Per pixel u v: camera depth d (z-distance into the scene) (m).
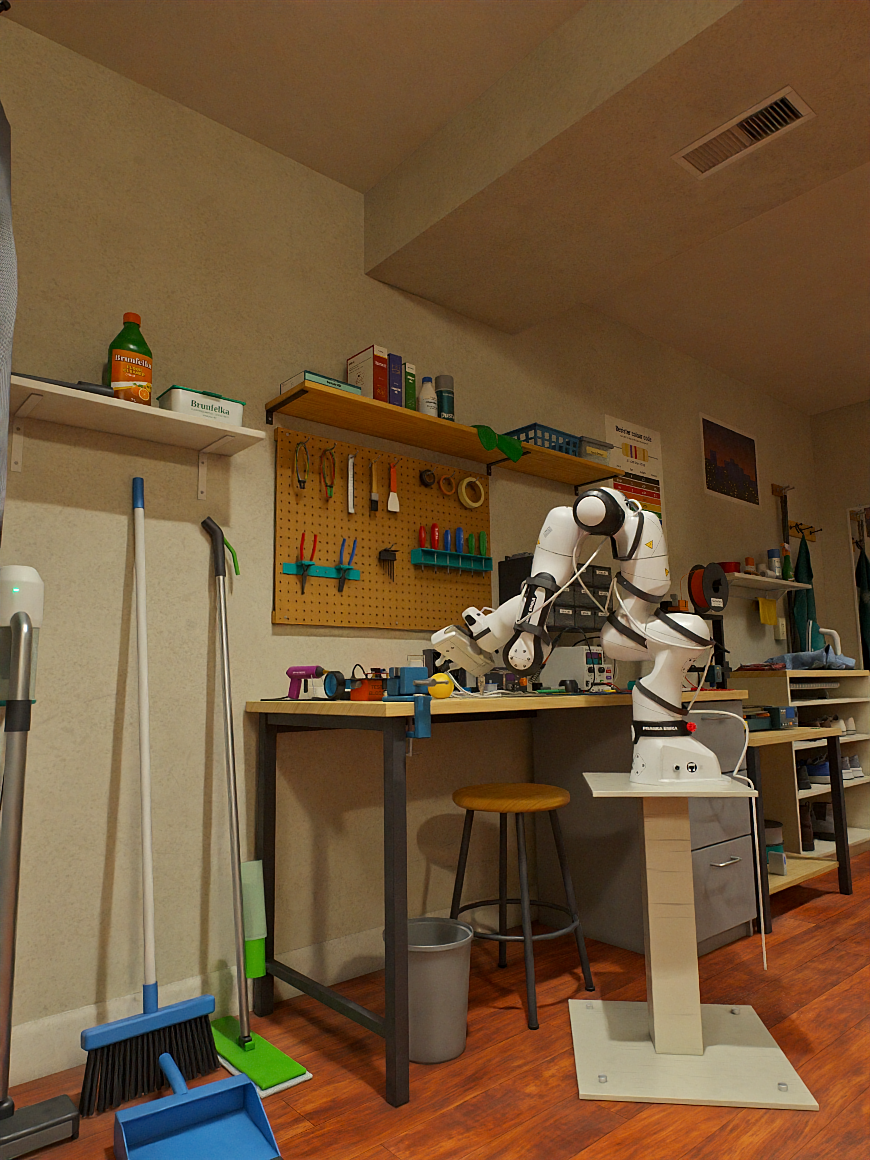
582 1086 1.515
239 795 1.982
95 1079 1.473
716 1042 1.690
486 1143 1.354
